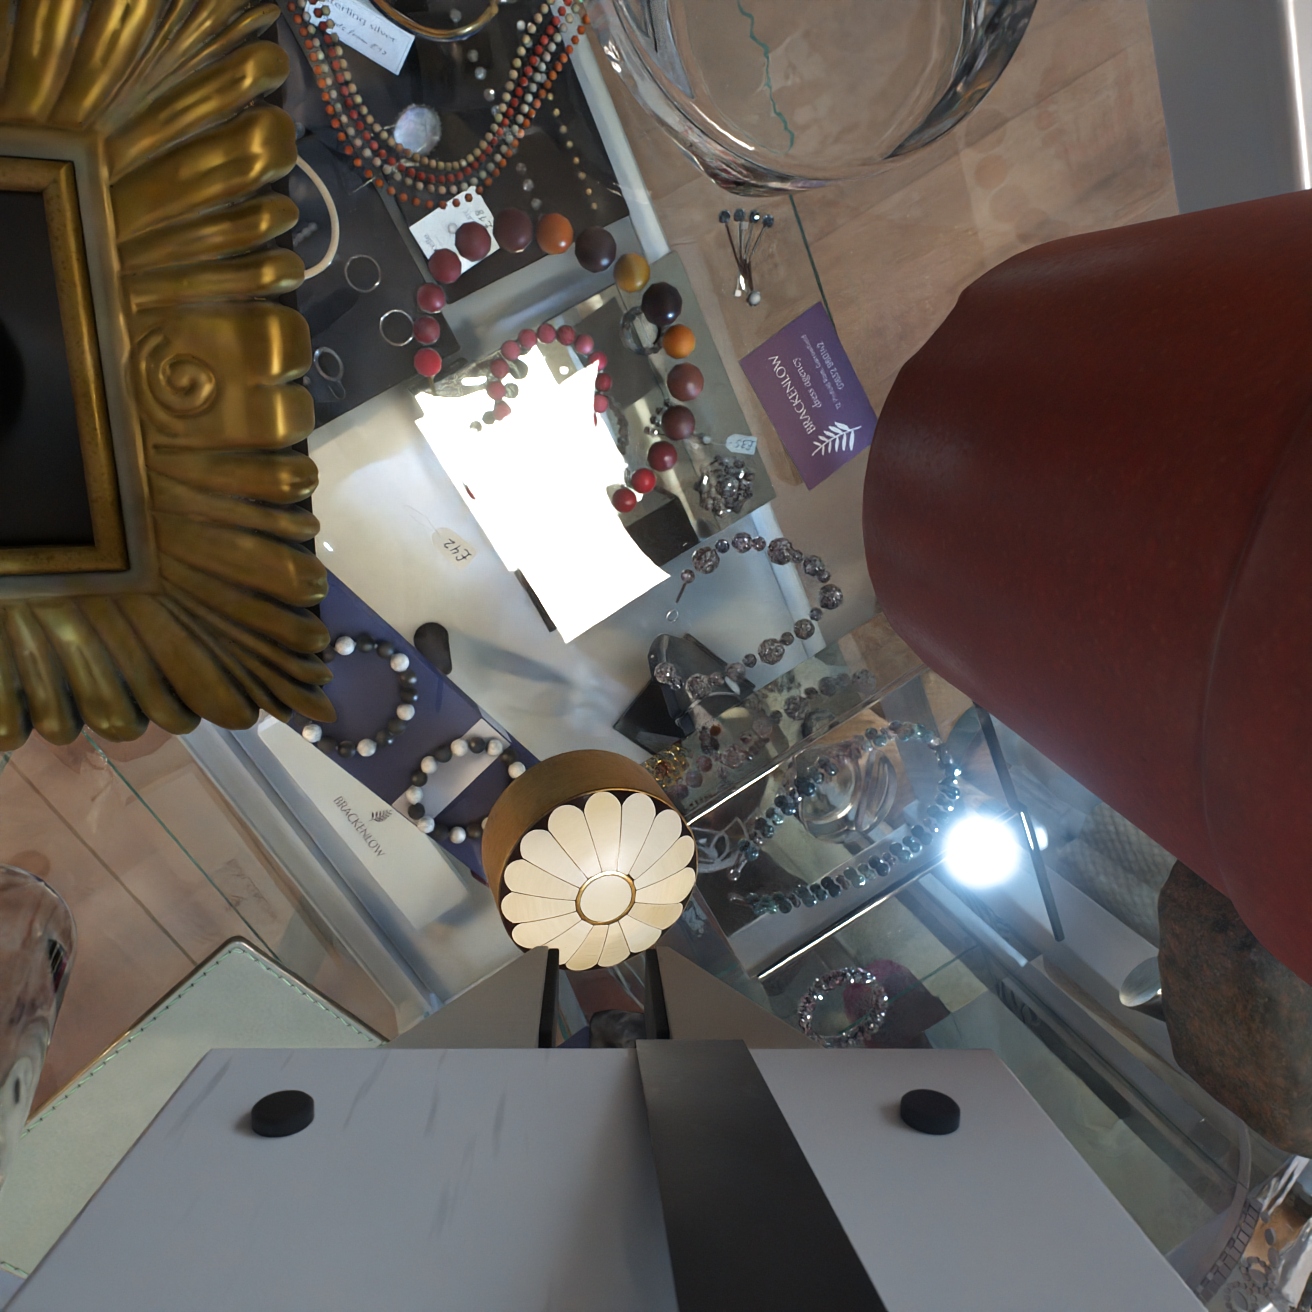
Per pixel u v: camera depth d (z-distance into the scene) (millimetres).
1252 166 271
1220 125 273
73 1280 77
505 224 442
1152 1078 654
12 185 158
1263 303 149
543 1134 98
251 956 232
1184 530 147
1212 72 267
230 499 184
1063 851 844
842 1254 67
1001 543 190
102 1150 236
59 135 159
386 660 472
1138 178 1267
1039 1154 97
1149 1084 652
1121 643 161
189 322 172
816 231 1149
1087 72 1195
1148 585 153
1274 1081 310
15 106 155
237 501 185
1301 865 132
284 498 185
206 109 162
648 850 231
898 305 1215
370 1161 93
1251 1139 980
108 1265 79
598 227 459
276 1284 77
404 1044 138
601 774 234
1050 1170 94
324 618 456
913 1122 101
